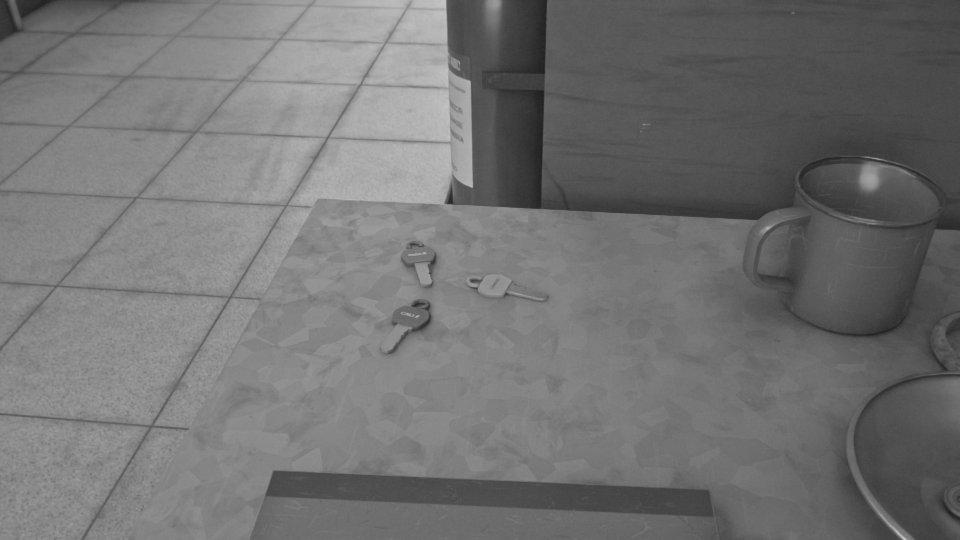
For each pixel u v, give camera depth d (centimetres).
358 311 56.2
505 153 126.2
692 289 57.8
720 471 44.7
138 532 41.9
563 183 70.1
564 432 47.1
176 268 201.7
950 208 67.2
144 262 203.9
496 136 124.8
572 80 65.2
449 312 56.0
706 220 65.0
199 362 174.0
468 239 63.2
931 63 61.3
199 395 166.0
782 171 67.2
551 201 71.1
